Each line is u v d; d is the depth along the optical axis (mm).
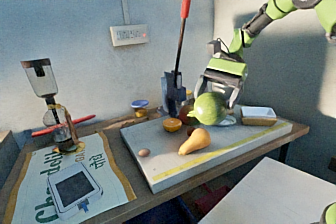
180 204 1003
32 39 733
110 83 931
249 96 979
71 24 773
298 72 729
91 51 842
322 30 626
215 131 682
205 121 449
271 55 811
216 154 553
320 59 653
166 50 1004
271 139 647
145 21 902
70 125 658
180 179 506
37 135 769
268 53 821
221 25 1028
